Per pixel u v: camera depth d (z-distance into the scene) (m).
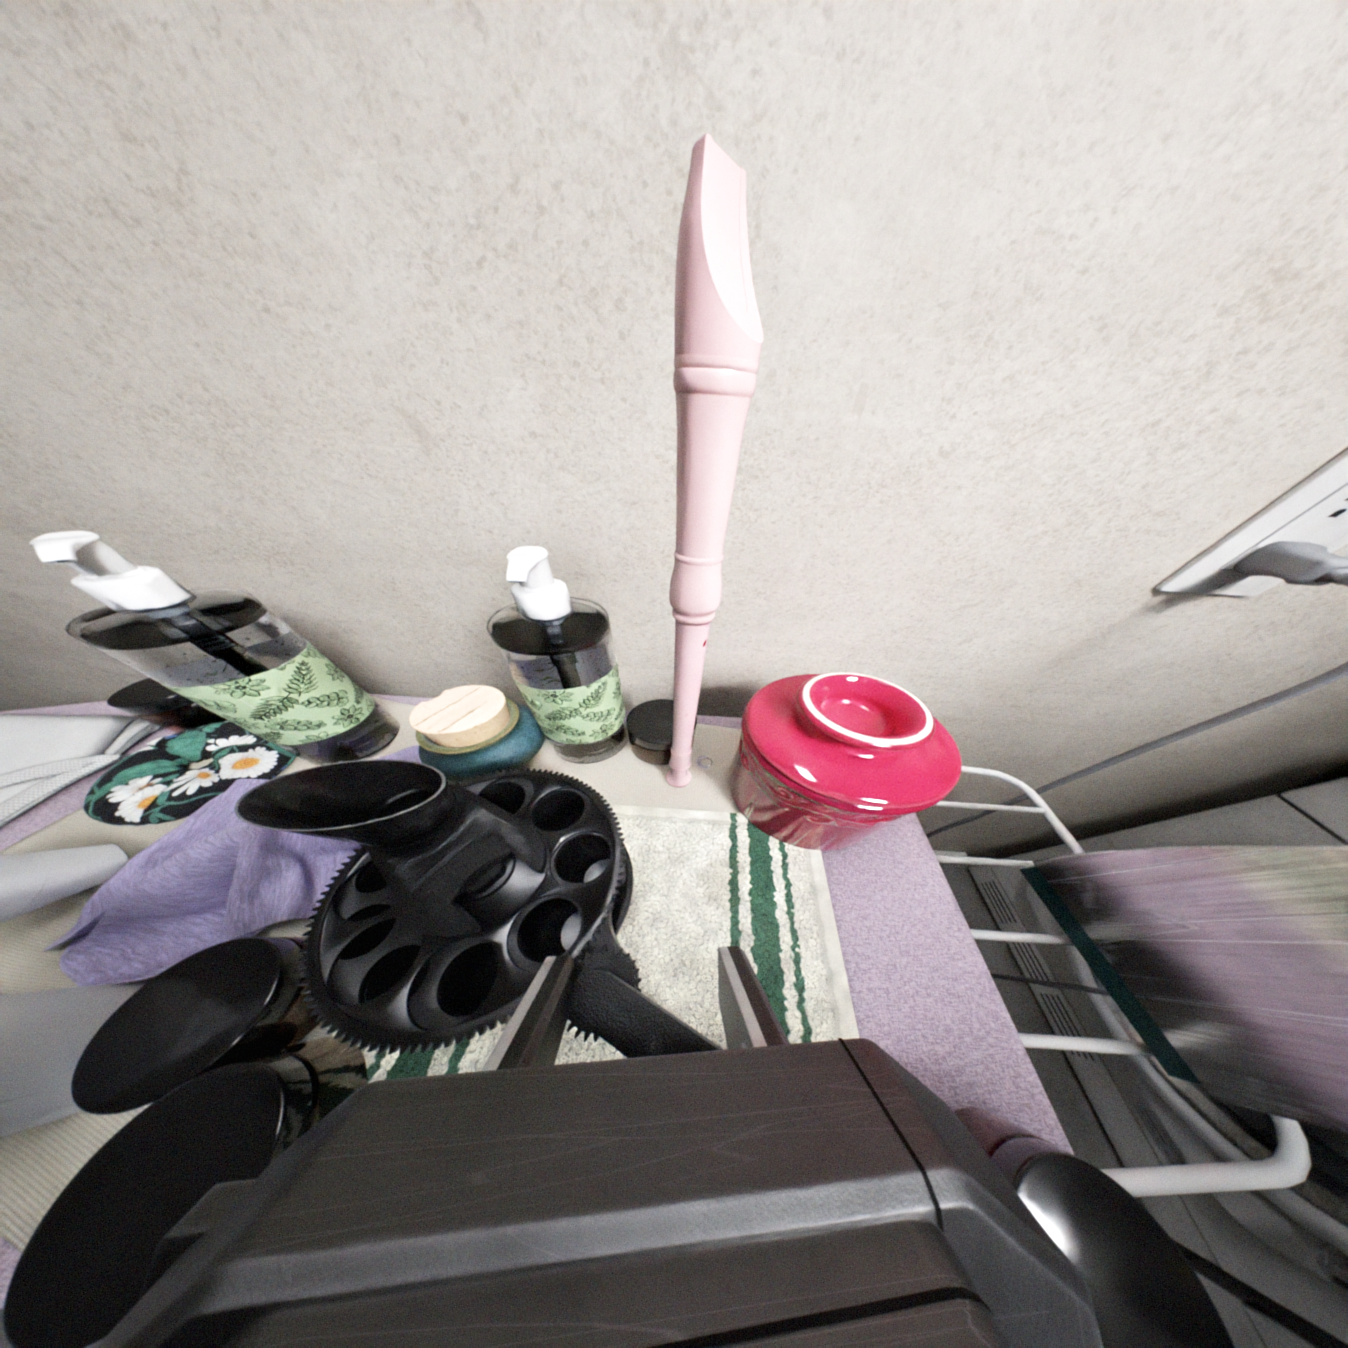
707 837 0.247
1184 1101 0.496
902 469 0.202
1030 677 0.343
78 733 0.281
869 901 0.223
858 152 0.122
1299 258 0.135
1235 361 0.159
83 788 0.258
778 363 0.168
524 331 0.164
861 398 0.177
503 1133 0.052
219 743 0.275
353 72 0.116
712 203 0.061
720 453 0.089
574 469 0.211
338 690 0.251
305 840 0.219
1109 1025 0.583
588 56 0.111
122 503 0.246
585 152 0.125
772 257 0.142
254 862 0.193
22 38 0.114
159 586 0.176
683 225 0.062
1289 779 0.489
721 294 0.066
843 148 0.122
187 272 0.154
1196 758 0.455
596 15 0.106
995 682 0.353
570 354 0.169
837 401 0.178
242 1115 0.119
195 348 0.175
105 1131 0.142
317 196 0.136
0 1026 0.122
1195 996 0.163
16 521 0.262
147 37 0.113
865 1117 0.055
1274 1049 0.142
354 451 0.210
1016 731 0.426
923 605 0.280
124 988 0.156
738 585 0.274
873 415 0.182
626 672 0.373
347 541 0.261
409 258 0.148
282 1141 0.116
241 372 0.182
